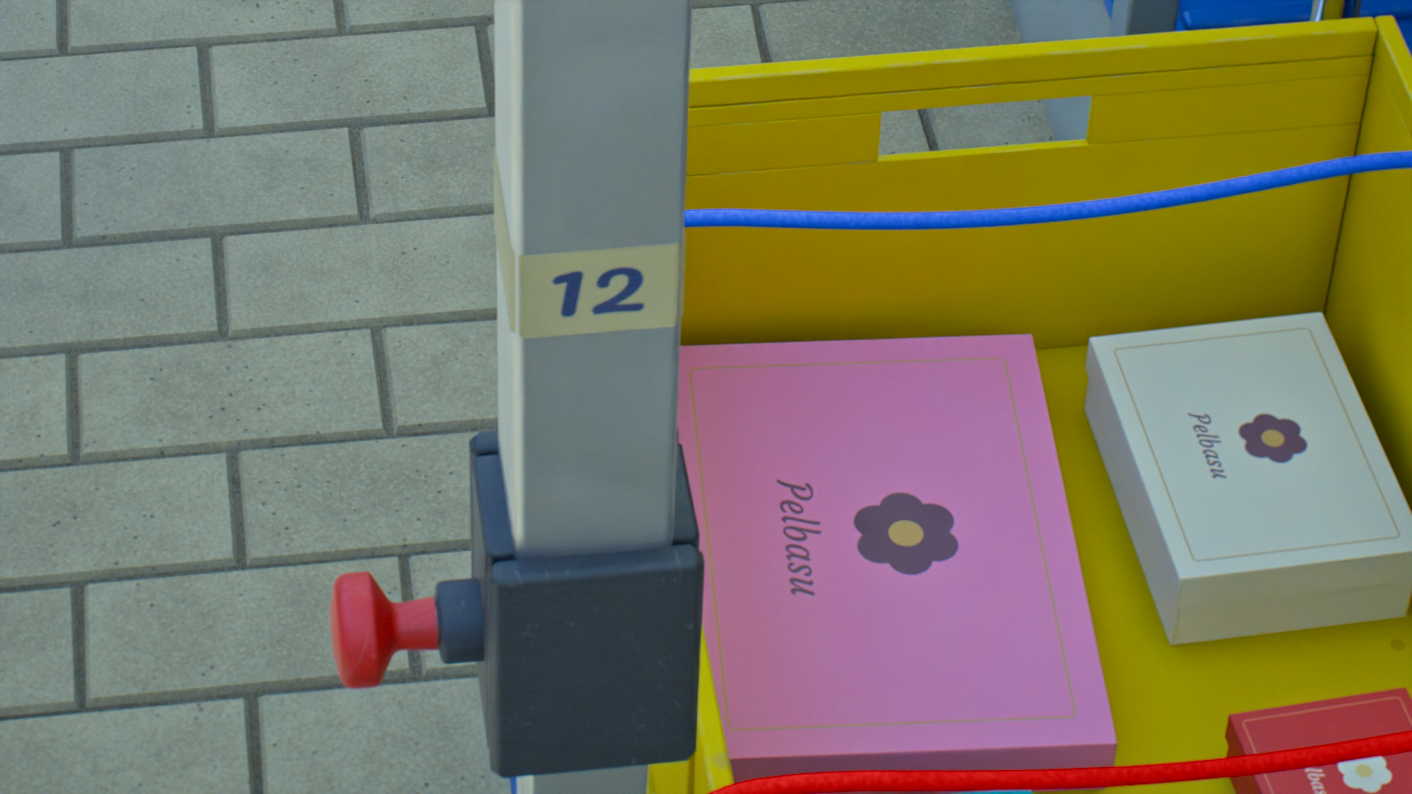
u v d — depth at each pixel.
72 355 2.414
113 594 2.251
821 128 1.778
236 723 2.175
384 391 2.391
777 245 1.826
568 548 0.912
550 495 0.899
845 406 1.818
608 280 0.853
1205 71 1.786
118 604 2.245
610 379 0.875
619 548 0.915
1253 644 1.749
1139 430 1.786
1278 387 1.809
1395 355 1.795
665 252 0.850
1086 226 1.844
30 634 2.227
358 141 2.576
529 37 0.803
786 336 1.868
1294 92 1.802
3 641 2.222
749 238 1.820
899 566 1.738
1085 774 1.440
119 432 2.355
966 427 1.808
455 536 2.289
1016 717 1.670
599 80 0.814
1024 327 1.886
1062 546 1.749
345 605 0.941
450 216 2.518
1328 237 1.871
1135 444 1.779
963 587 1.729
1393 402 1.803
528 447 0.887
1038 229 1.841
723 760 1.439
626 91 0.817
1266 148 1.824
